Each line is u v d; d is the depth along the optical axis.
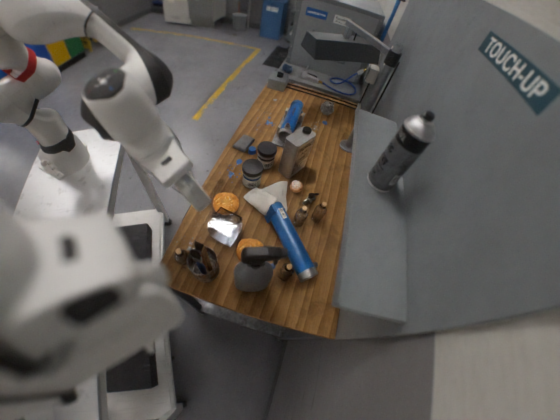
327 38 0.844
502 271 0.213
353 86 1.426
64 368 0.110
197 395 1.127
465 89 0.362
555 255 0.158
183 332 1.306
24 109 0.491
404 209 0.491
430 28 0.560
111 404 0.868
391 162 0.439
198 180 1.931
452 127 0.385
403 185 0.534
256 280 0.553
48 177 0.716
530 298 0.170
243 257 0.452
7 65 0.388
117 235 0.131
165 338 1.104
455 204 0.331
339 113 1.227
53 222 0.118
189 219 0.759
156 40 3.344
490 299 0.217
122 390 0.848
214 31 3.775
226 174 0.883
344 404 0.446
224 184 0.857
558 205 0.166
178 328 1.314
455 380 0.226
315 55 0.856
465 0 0.390
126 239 1.246
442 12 0.497
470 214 0.292
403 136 0.394
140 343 0.172
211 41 3.498
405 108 0.637
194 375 1.185
